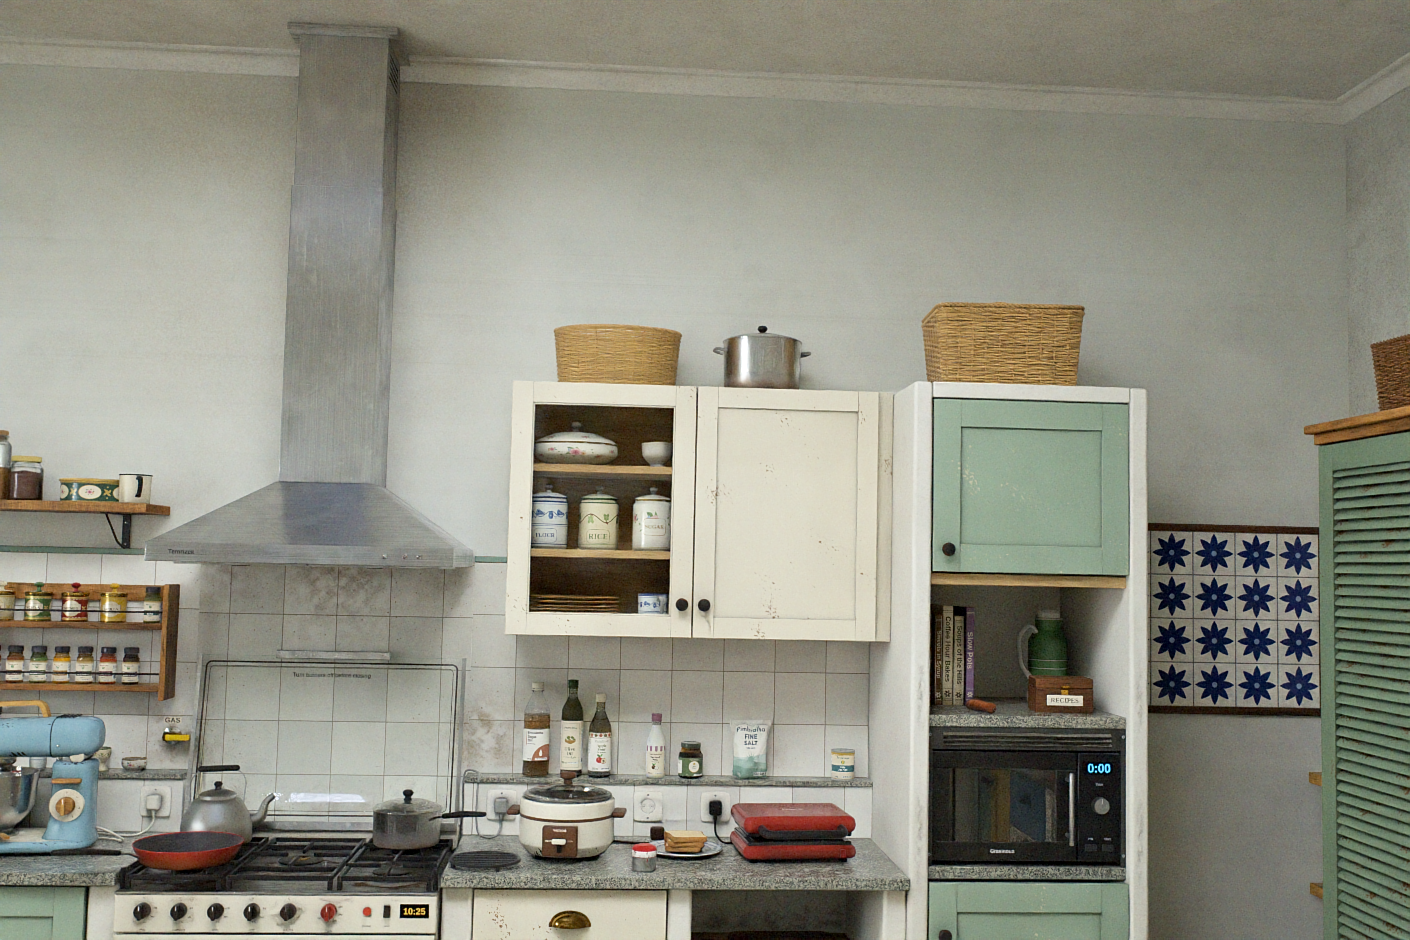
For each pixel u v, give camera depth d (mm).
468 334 3981
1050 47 3803
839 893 3926
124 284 3922
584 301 4012
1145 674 3481
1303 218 4185
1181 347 4129
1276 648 4072
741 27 3710
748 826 3508
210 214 3954
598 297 4016
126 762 3755
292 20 3731
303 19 3722
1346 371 4160
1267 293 4160
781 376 3770
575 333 3749
